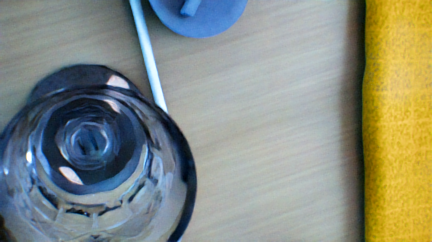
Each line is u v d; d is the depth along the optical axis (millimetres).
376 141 367
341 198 387
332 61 372
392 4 357
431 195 386
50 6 330
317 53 369
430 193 386
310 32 366
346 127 381
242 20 356
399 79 366
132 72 346
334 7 367
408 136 374
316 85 372
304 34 365
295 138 374
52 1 330
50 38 333
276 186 376
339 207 388
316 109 374
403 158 375
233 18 327
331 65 372
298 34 365
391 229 381
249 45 359
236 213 373
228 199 370
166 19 319
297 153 376
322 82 373
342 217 390
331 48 371
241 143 367
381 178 371
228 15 326
